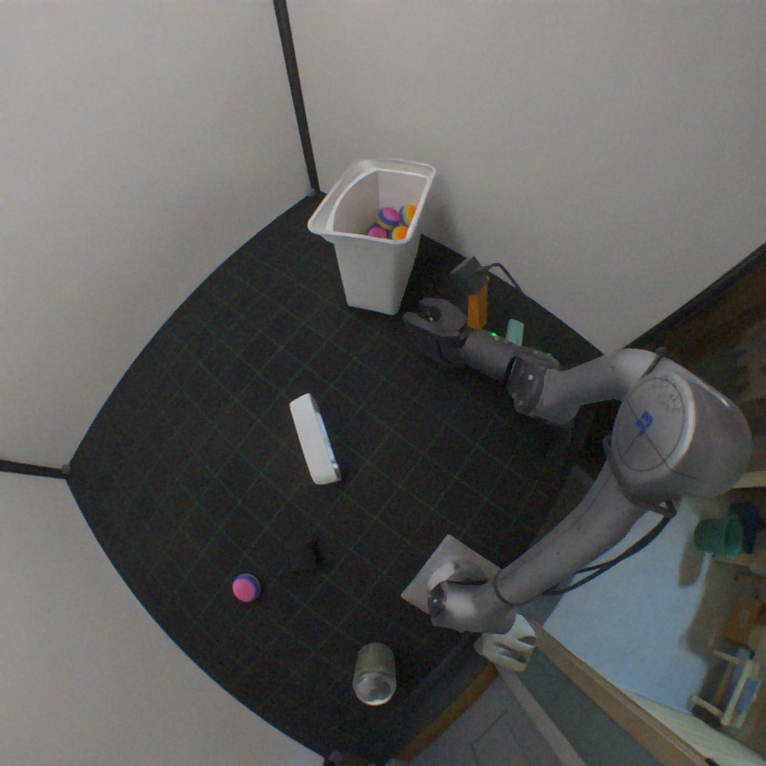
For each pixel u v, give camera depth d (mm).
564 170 328
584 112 229
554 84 219
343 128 486
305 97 437
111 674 221
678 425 99
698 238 248
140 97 219
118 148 253
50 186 198
